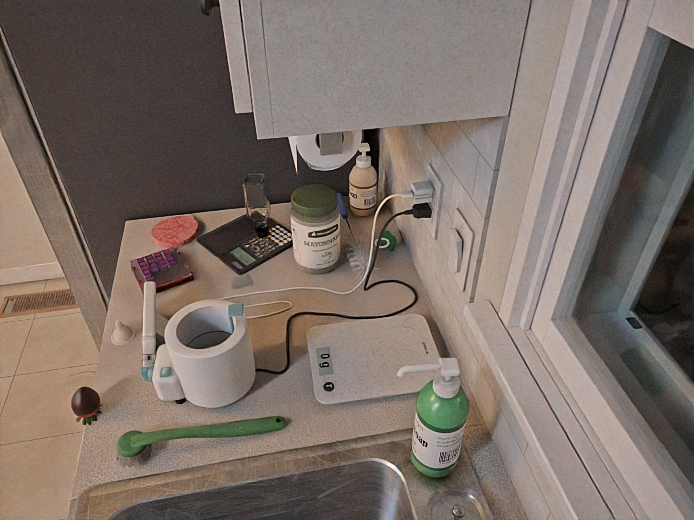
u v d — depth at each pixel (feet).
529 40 1.953
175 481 2.568
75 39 3.391
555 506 2.159
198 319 2.887
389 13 1.833
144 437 2.615
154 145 3.916
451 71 2.005
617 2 1.571
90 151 3.854
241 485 2.571
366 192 4.066
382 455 2.662
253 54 1.831
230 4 1.794
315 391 2.893
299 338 3.261
